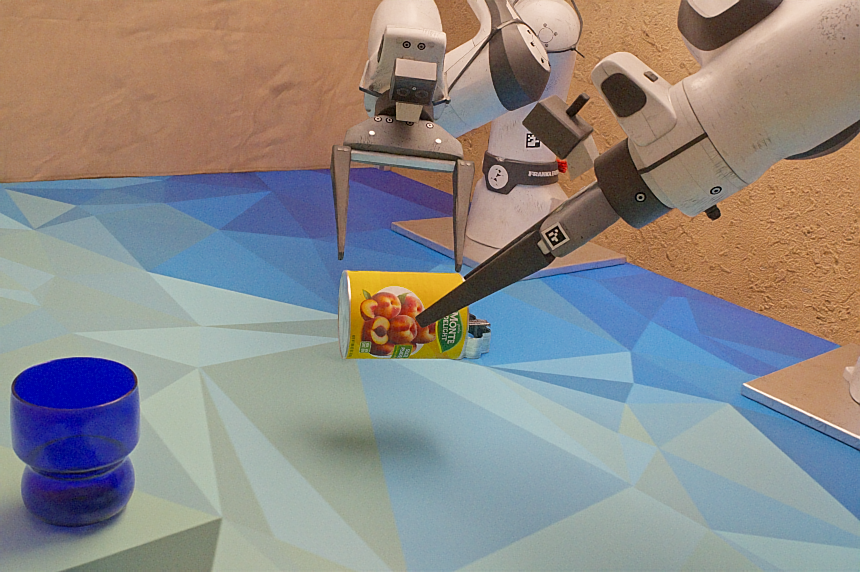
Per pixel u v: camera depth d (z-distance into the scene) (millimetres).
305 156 1760
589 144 622
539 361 950
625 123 573
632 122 570
